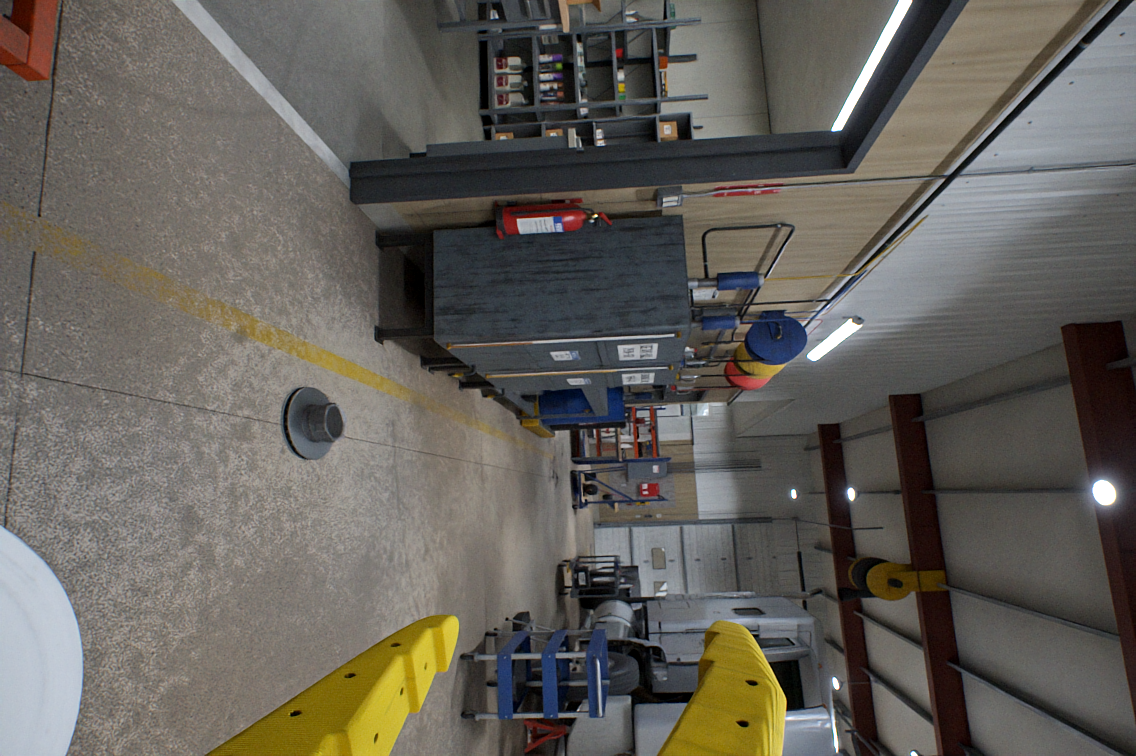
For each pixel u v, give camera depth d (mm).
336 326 2528
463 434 4289
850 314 4921
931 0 1843
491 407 5185
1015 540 7123
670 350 3249
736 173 2646
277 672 1972
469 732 3971
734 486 15340
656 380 4088
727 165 2655
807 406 10315
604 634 4285
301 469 2194
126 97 1515
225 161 1881
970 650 8288
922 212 3128
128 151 1510
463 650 3960
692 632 7603
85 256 1370
